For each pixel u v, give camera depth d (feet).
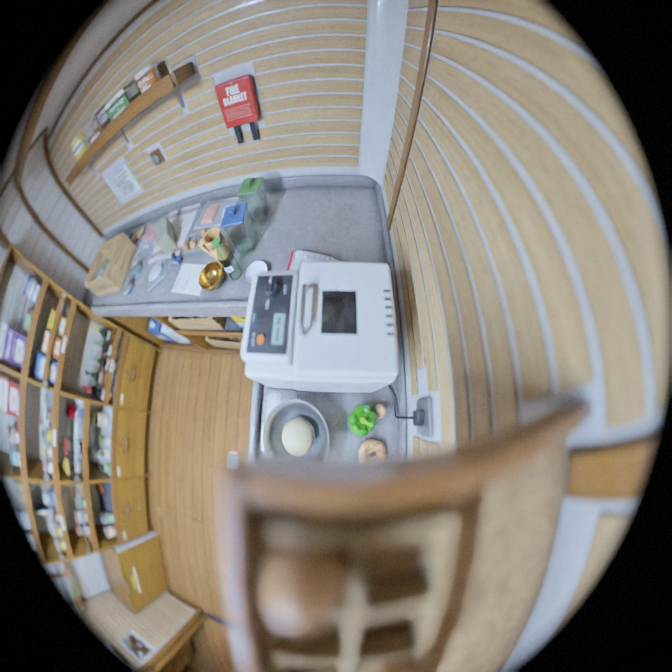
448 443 1.067
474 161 0.760
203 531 3.761
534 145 0.341
